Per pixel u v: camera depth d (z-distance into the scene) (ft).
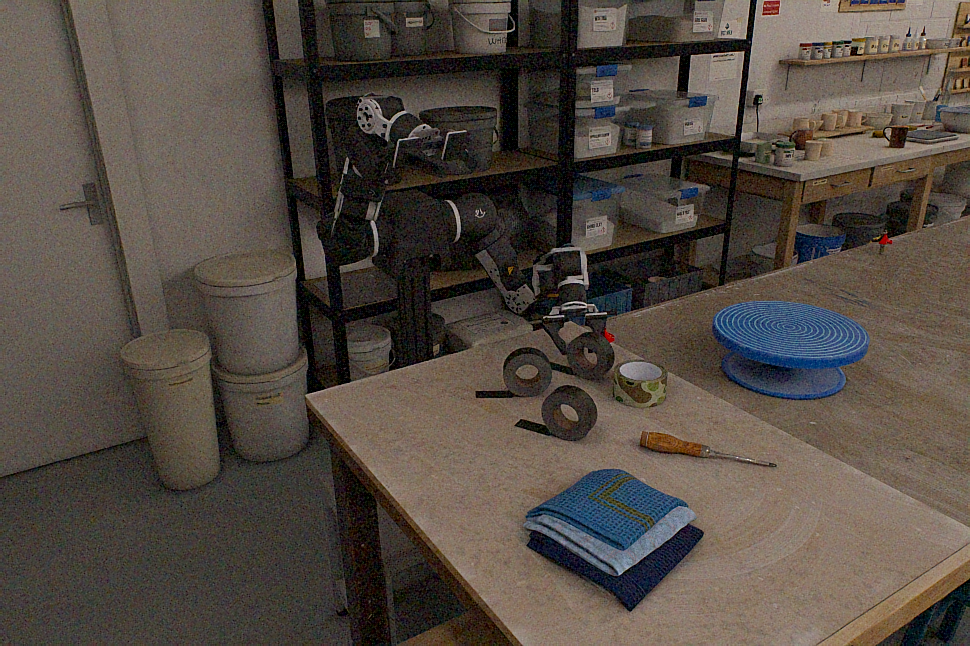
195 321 9.925
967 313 6.133
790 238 12.259
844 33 14.876
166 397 8.594
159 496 9.082
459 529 3.659
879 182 13.046
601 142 10.766
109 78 8.373
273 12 9.074
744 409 4.783
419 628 7.105
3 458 9.413
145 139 8.899
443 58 8.979
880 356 5.441
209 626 7.174
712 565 3.398
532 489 3.946
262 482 9.310
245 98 9.341
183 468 9.045
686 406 4.712
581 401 4.227
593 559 3.308
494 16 9.331
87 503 8.980
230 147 9.438
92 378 9.663
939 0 16.154
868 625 3.050
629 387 4.679
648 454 4.227
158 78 8.761
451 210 5.595
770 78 14.183
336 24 8.590
